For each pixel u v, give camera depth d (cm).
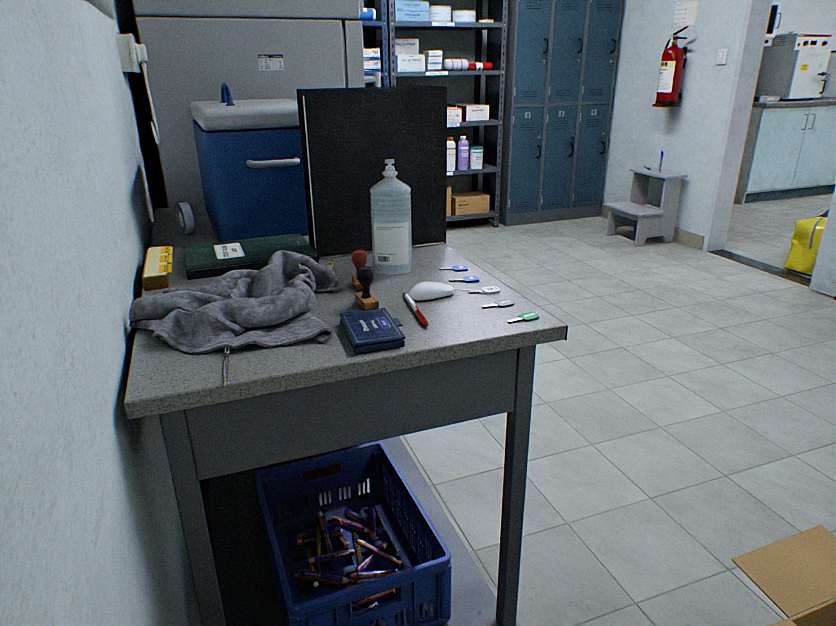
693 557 160.6
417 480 154.4
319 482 138.2
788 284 356.5
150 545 81.0
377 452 140.4
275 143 126.2
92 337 64.4
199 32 157.4
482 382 90.6
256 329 85.4
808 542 115.2
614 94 486.9
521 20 433.5
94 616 48.8
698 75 405.3
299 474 135.3
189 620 111.1
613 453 203.7
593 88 473.8
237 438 79.4
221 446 79.0
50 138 59.1
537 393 241.4
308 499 148.0
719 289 349.9
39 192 51.9
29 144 51.0
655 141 451.6
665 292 346.3
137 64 145.8
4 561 32.9
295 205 132.5
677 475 192.5
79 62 83.5
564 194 499.8
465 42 472.3
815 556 112.4
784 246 430.0
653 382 248.8
